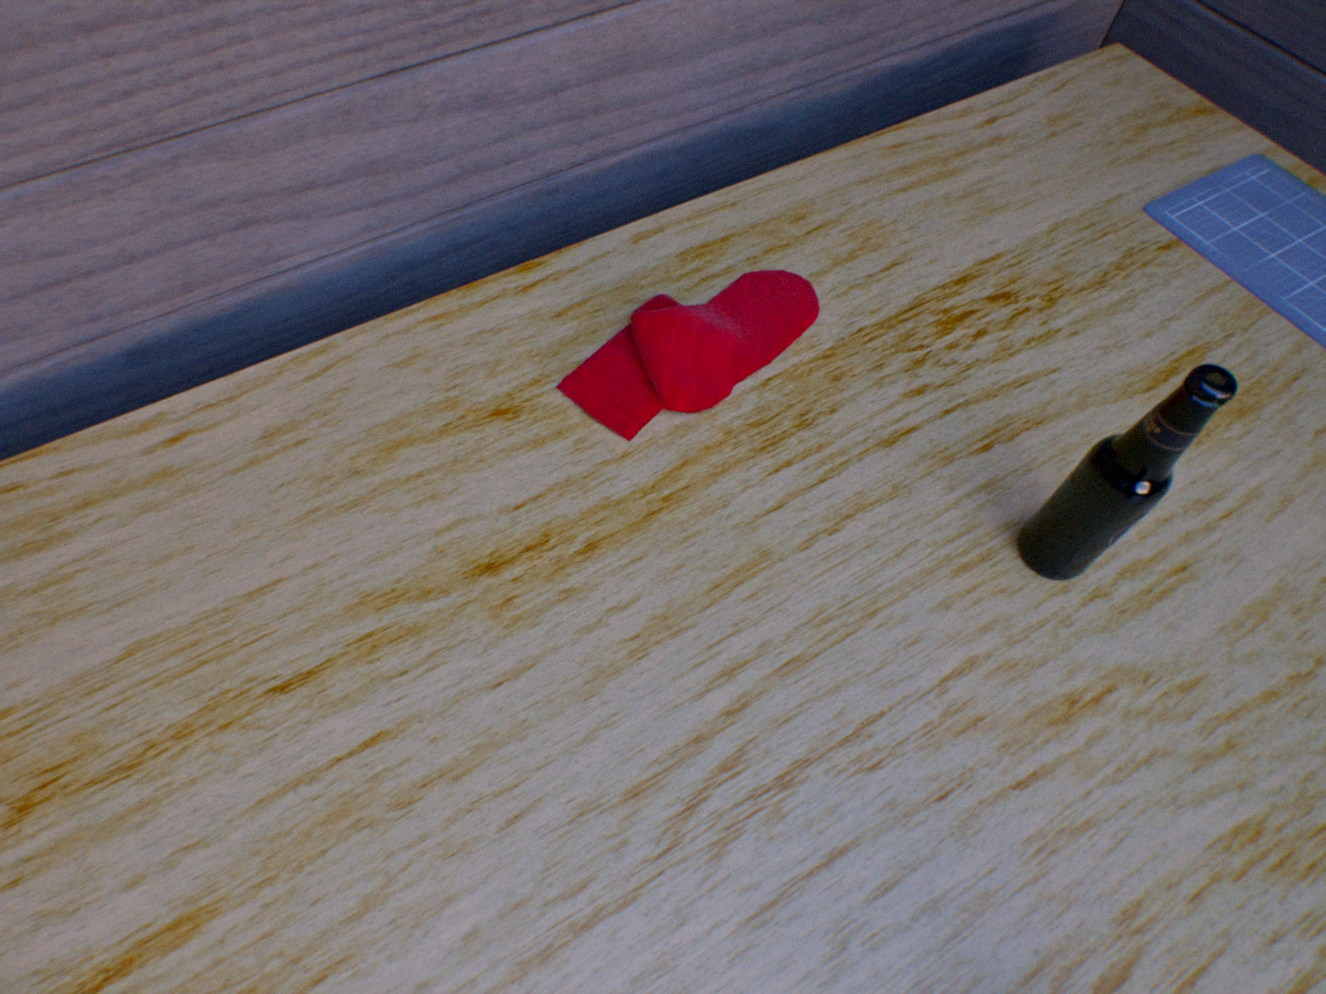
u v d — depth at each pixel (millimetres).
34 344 760
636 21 851
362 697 616
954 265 891
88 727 597
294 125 740
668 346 771
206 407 757
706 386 771
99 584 658
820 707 623
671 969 526
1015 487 737
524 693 622
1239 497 738
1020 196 959
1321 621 674
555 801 580
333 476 720
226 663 626
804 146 1145
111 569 665
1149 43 1294
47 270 717
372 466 727
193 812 568
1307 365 829
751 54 968
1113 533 615
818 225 919
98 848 554
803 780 593
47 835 557
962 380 803
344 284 900
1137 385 807
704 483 729
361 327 815
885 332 834
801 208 934
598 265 873
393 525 696
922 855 568
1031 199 956
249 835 561
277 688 617
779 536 702
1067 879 562
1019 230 926
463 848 561
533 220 979
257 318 871
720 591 673
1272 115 1191
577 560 684
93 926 529
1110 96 1077
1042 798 591
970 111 1048
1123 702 632
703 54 930
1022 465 750
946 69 1187
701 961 529
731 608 665
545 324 825
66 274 728
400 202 861
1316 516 730
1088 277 888
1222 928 548
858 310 850
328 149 774
